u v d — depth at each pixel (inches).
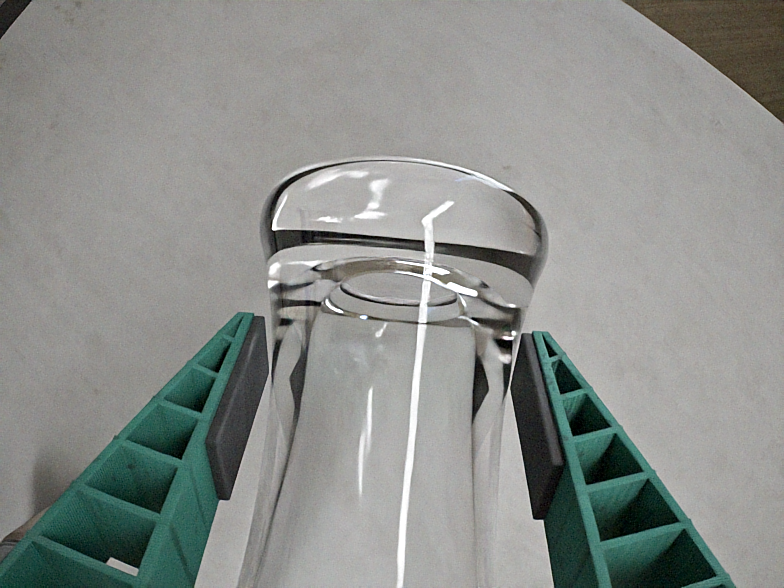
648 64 21.05
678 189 20.27
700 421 18.93
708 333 19.52
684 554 2.58
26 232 16.42
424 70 19.38
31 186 16.66
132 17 18.10
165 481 2.94
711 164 20.75
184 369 3.51
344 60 18.99
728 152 21.02
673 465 18.51
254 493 16.35
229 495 3.30
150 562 2.30
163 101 17.80
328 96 18.68
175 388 3.38
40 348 15.96
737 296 19.99
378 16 19.48
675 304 19.47
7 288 16.05
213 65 18.26
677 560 2.64
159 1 18.34
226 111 18.07
